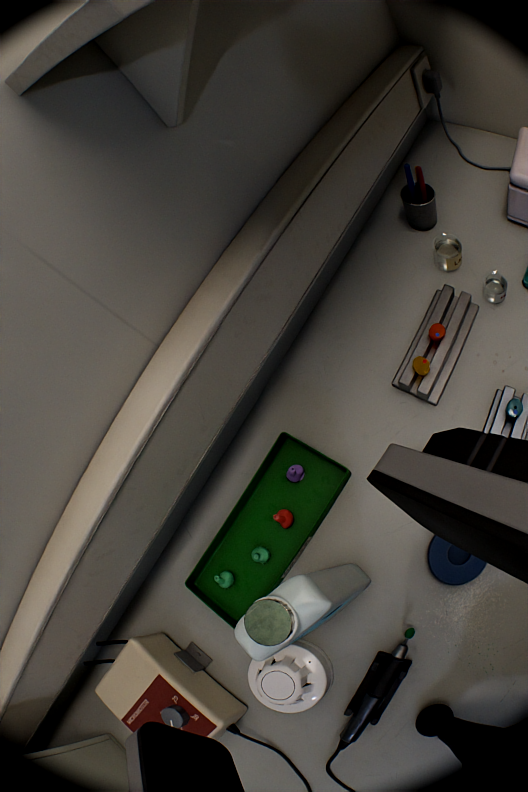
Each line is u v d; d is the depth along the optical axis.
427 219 0.503
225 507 0.510
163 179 0.313
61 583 0.342
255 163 0.381
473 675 0.294
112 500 0.357
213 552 0.488
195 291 0.402
